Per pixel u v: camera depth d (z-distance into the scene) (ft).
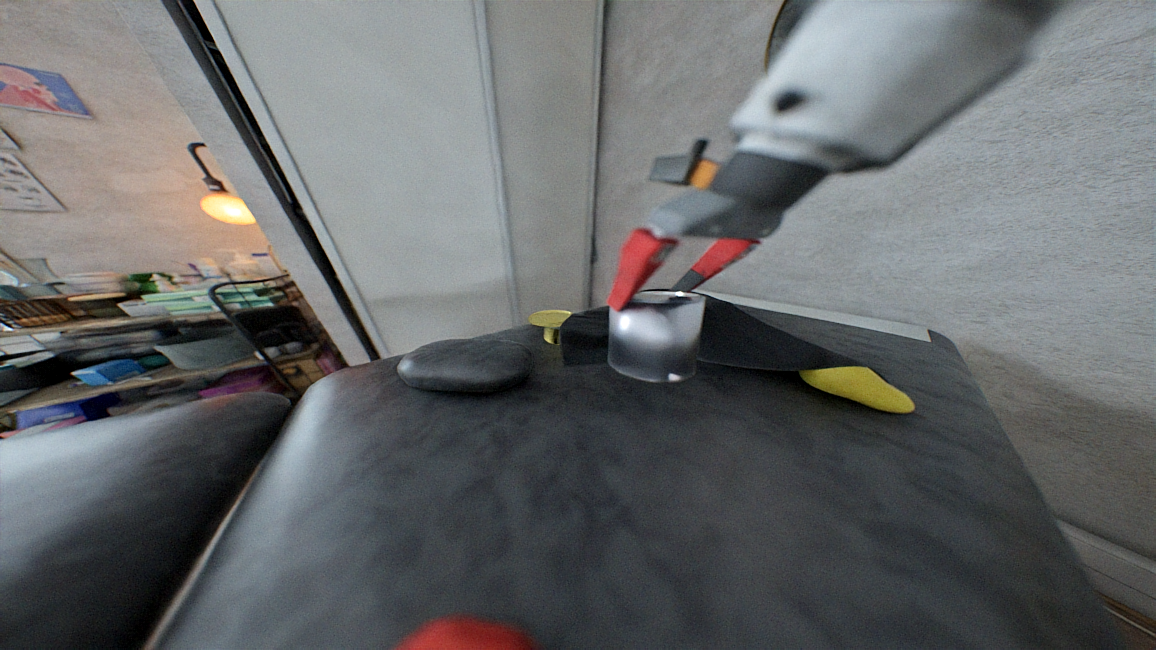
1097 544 1.577
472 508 0.567
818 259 2.380
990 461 0.702
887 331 1.616
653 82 3.234
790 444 0.735
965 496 0.595
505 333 1.645
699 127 2.927
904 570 0.459
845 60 0.303
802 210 2.378
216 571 0.485
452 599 0.424
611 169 4.270
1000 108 1.504
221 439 0.809
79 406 2.359
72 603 0.442
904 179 1.856
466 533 0.519
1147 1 1.166
